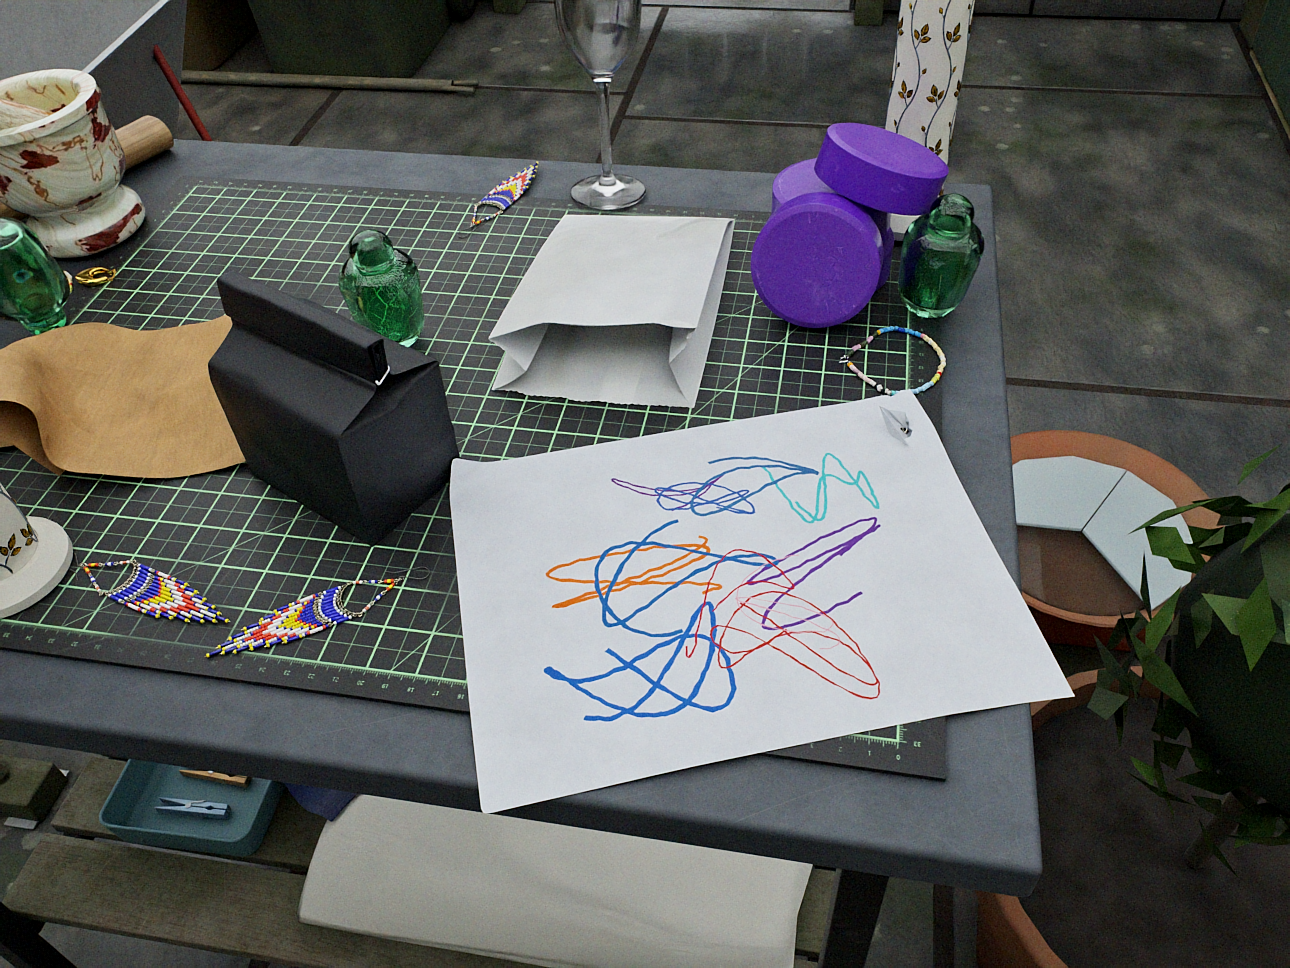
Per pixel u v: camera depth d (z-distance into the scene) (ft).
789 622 1.712
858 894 1.869
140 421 2.119
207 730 1.632
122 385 2.193
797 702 1.607
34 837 4.230
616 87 8.606
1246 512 2.624
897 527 1.845
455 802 1.597
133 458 2.025
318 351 1.732
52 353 2.159
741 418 2.060
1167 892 2.990
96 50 5.397
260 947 3.108
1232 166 7.362
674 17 9.517
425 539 1.873
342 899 3.034
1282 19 7.945
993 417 2.048
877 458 1.958
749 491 1.920
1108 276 6.536
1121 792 3.208
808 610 1.727
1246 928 2.916
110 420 2.121
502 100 8.528
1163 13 9.006
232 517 1.931
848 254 2.108
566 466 1.984
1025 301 6.396
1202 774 2.516
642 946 2.815
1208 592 2.357
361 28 8.484
